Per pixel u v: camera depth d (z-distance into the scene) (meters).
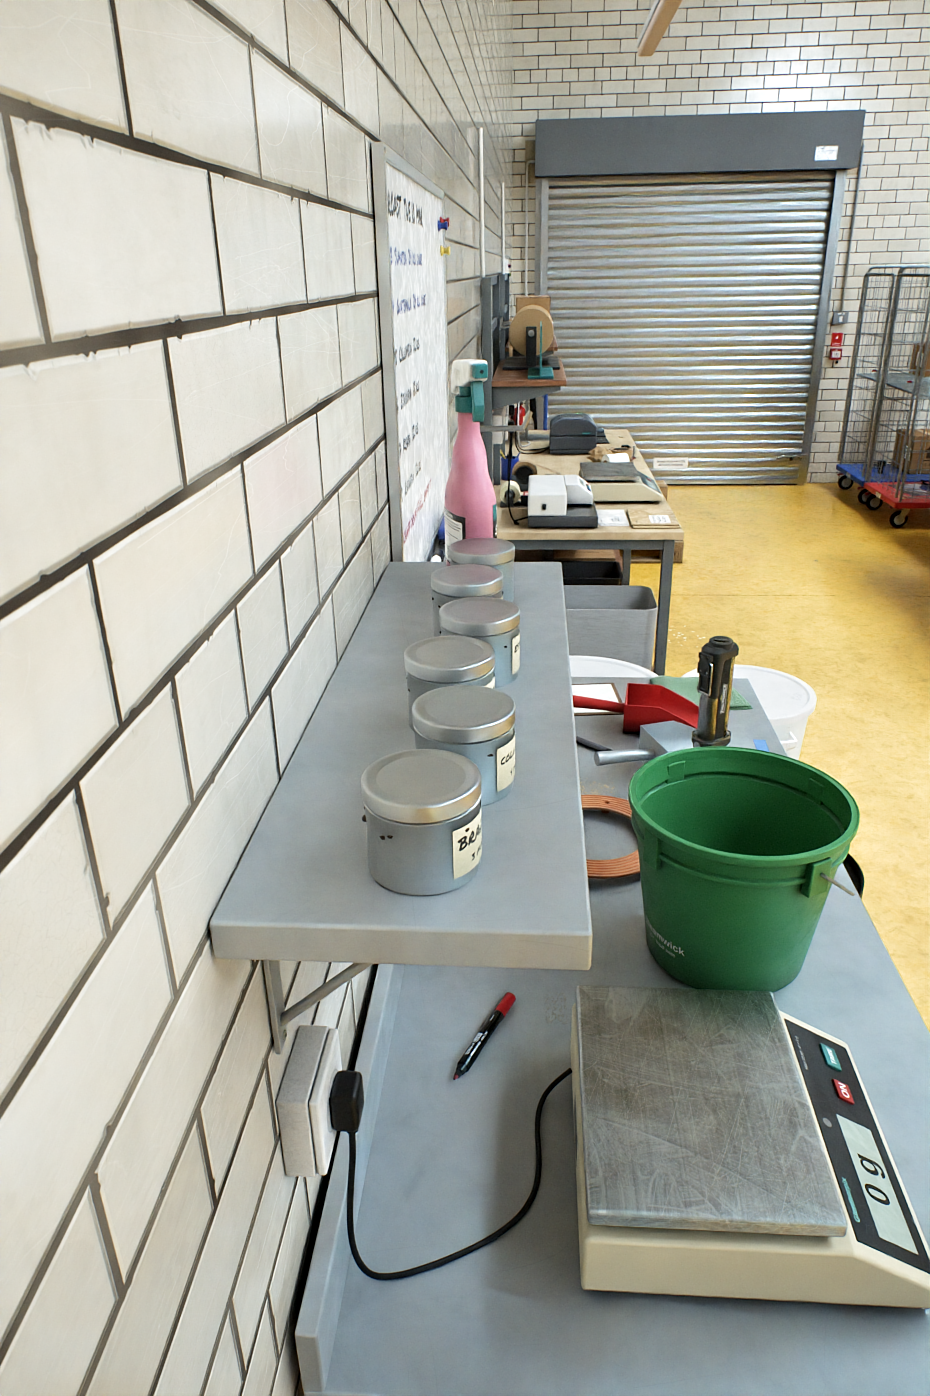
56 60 0.397
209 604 0.593
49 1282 0.404
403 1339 0.864
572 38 7.164
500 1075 1.144
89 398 0.430
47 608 0.395
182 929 0.554
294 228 0.790
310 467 0.857
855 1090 1.055
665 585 3.546
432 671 0.784
